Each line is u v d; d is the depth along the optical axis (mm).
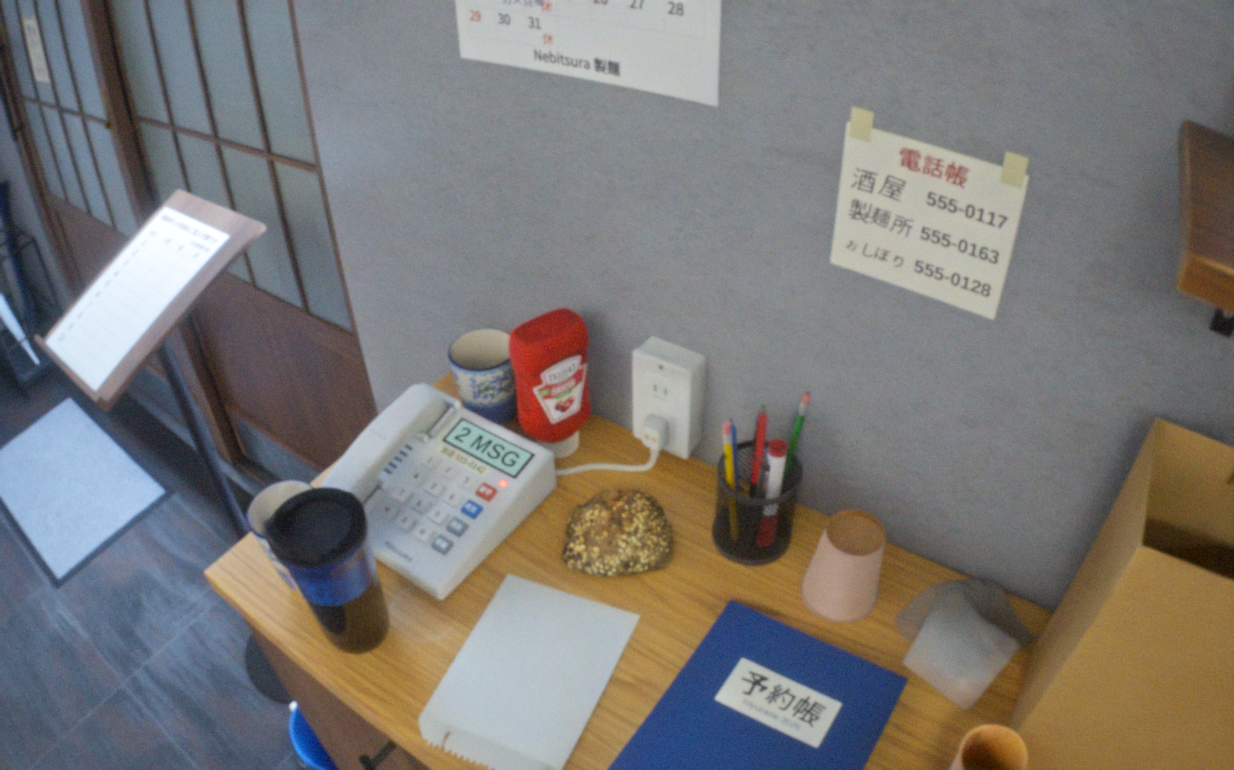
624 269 862
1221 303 318
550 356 860
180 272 1106
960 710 684
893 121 608
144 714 1541
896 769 645
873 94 606
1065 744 578
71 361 1055
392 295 1140
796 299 757
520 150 854
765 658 727
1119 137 503
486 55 806
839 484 848
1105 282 568
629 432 988
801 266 735
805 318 763
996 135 563
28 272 2611
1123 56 470
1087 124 514
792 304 763
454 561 805
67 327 1106
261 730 1542
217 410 2043
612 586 817
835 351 762
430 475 878
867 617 774
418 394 915
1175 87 456
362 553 675
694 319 844
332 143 1036
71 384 2452
